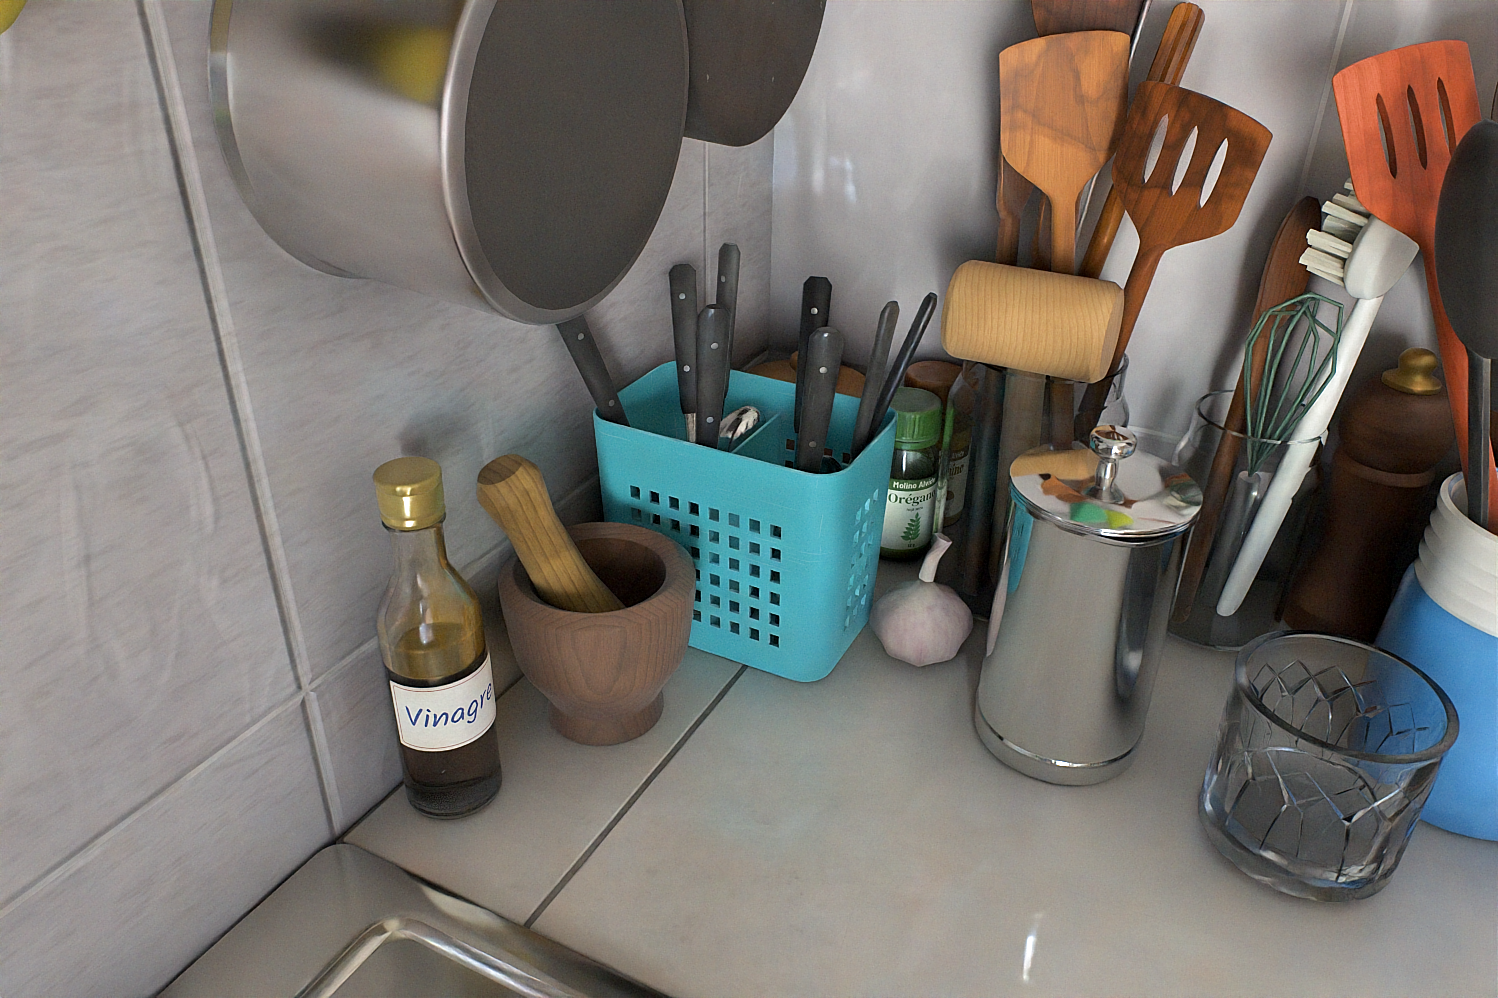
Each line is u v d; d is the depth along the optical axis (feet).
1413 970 1.438
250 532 1.321
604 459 1.874
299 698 1.461
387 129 1.044
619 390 1.994
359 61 1.037
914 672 1.950
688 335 2.027
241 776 1.402
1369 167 1.502
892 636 1.927
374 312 1.414
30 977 1.198
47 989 1.221
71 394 1.082
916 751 1.775
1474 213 1.283
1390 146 1.514
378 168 1.070
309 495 1.390
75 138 1.026
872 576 2.002
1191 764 1.764
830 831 1.624
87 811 1.212
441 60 1.005
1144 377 2.168
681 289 2.027
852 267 2.349
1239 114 1.562
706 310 1.656
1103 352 1.741
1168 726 1.841
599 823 1.627
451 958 1.436
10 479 1.048
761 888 1.530
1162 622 1.597
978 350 1.821
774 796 1.682
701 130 1.590
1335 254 1.697
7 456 1.040
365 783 1.624
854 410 1.949
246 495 1.302
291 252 1.260
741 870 1.557
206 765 1.347
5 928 1.157
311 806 1.532
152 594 1.219
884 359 1.722
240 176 1.162
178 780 1.314
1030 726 1.681
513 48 1.058
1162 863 1.585
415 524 1.404
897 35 2.098
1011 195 1.961
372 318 1.413
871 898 1.520
